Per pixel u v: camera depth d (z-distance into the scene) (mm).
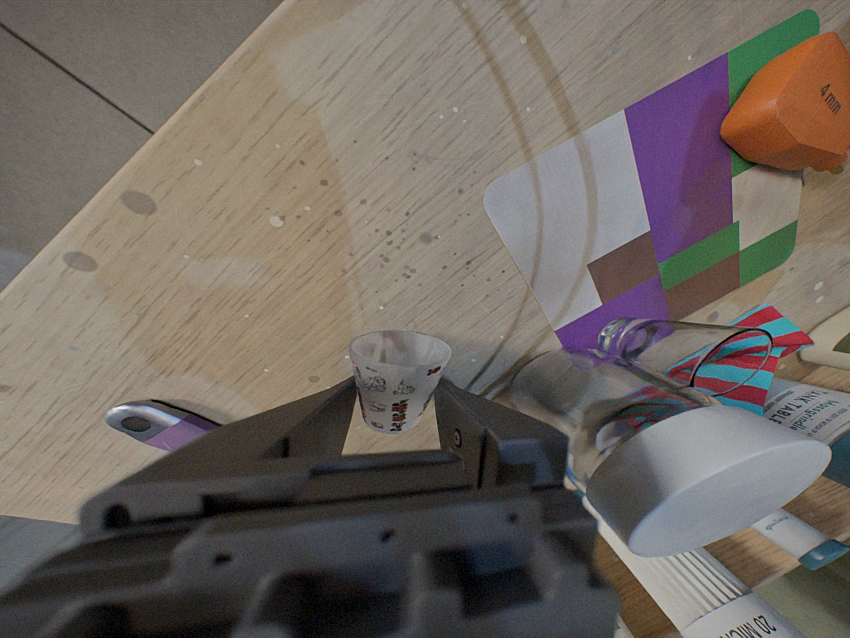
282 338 116
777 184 141
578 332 155
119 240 88
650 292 155
